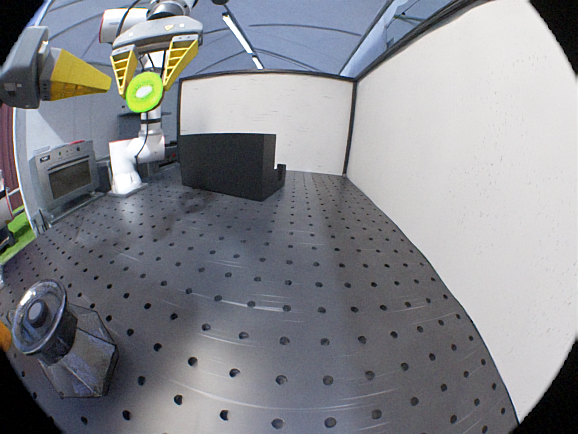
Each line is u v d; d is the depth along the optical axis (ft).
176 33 0.431
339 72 6.763
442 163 0.967
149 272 0.780
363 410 0.287
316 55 6.213
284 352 0.528
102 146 4.397
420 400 0.252
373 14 2.301
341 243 1.263
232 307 0.702
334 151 3.400
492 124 0.458
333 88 2.890
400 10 2.350
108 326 0.400
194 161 1.989
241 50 7.421
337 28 3.605
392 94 1.593
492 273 0.464
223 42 6.028
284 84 2.915
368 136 2.422
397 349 0.496
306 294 0.816
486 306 0.436
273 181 2.070
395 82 1.481
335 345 0.556
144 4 1.659
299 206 1.854
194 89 2.958
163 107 7.660
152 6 0.314
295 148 3.430
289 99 3.032
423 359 0.415
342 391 0.371
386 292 0.815
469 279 0.617
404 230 1.444
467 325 0.483
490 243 0.516
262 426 0.252
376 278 0.922
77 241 0.779
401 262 1.055
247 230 1.336
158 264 0.856
